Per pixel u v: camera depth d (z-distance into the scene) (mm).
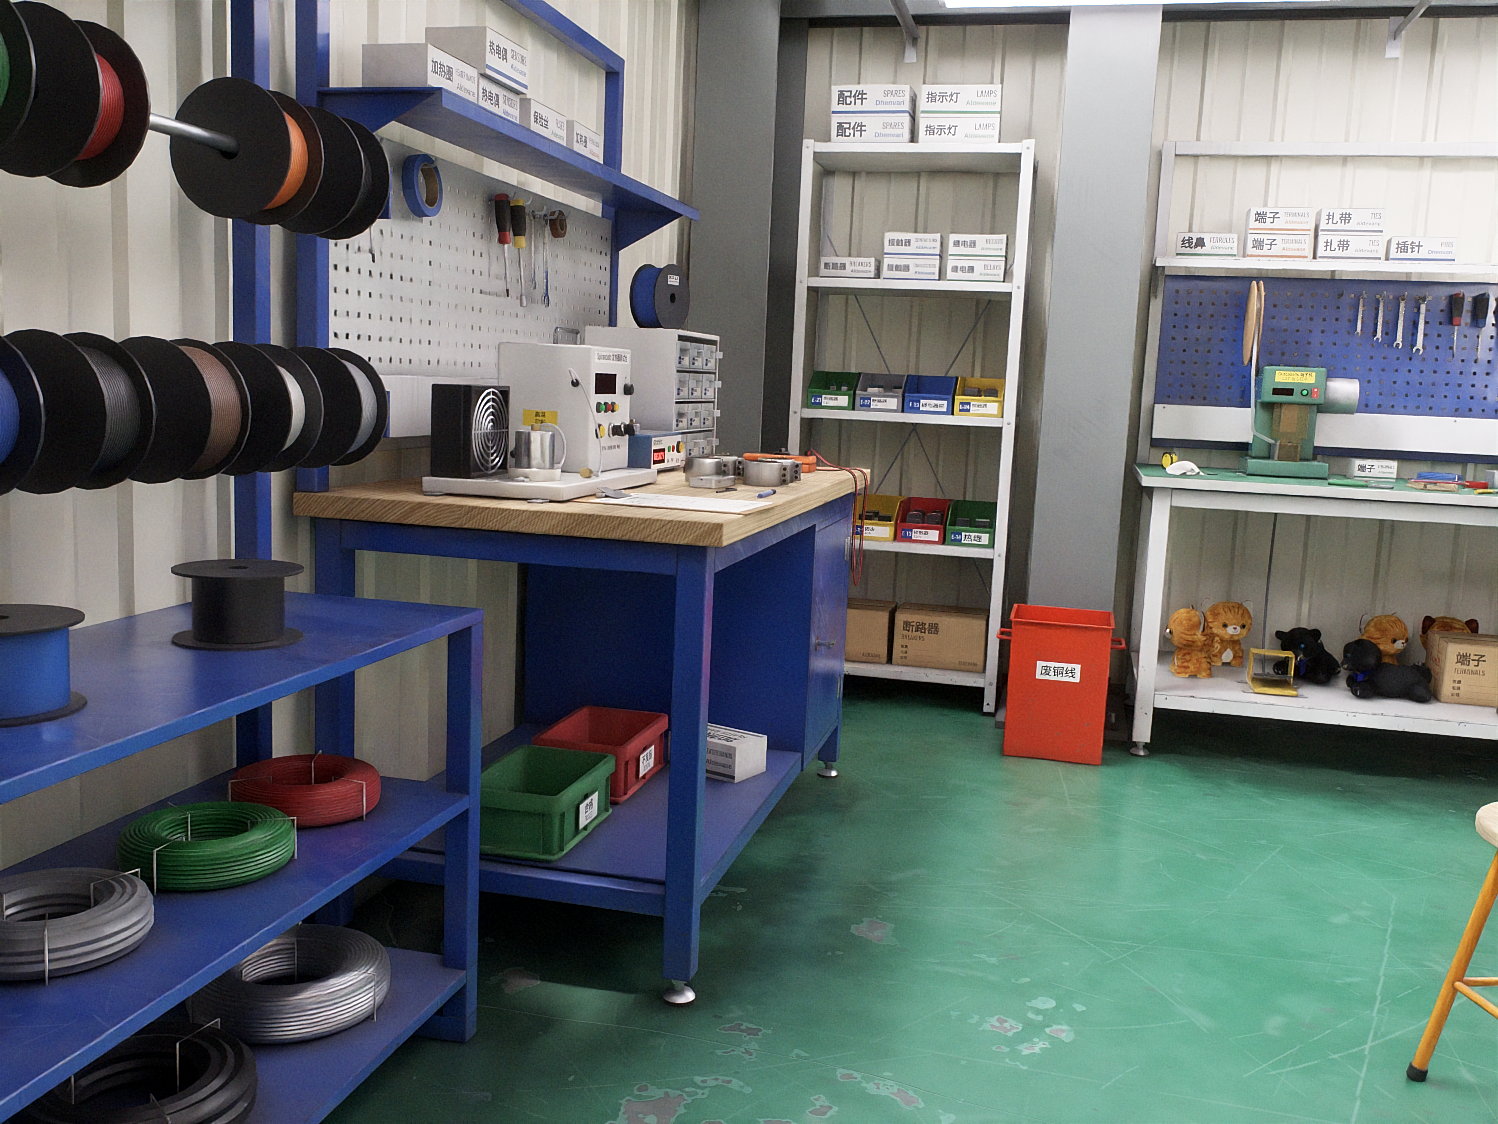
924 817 3286
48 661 1325
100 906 1434
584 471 2415
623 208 3529
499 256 2904
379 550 2268
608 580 3157
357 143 1800
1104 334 4044
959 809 3361
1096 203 4004
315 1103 1682
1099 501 4107
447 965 2077
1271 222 4128
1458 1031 2280
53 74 1330
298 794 1841
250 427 1698
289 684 1534
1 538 1674
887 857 2997
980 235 4285
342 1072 1758
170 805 1925
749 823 2609
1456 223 4223
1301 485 3700
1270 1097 2036
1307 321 4307
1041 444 4127
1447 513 3650
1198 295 4374
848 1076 2042
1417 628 4395
